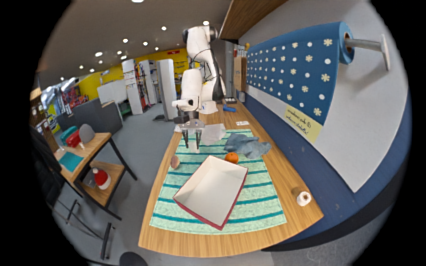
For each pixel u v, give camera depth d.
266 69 0.348
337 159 0.179
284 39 0.213
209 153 0.497
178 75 4.513
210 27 0.478
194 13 1.251
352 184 0.111
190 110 0.399
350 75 0.124
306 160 0.326
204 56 0.441
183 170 0.403
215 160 0.383
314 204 0.225
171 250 0.141
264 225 0.210
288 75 0.239
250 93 0.852
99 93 2.195
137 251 0.355
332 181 0.192
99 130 1.811
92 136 0.668
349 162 0.138
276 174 0.377
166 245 0.151
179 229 0.201
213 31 0.487
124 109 3.167
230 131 0.666
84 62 1.226
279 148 0.515
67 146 0.429
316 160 0.276
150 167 1.398
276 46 0.258
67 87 2.248
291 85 0.235
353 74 0.114
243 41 0.841
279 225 0.202
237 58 0.858
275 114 0.552
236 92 1.368
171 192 0.310
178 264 0.372
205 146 0.542
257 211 0.254
